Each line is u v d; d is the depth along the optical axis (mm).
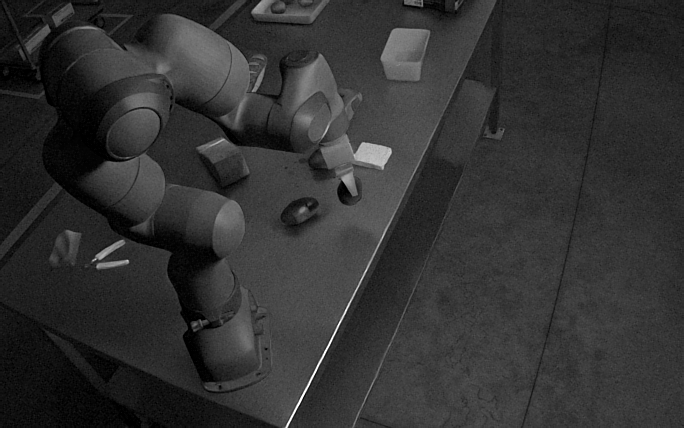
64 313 1309
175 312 1274
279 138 1004
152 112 664
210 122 1728
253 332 1147
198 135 1694
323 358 1155
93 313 1299
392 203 1409
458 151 2378
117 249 1427
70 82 656
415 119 1610
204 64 742
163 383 1178
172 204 936
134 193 806
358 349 1830
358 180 1281
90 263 1390
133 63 680
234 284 1126
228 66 780
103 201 779
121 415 1901
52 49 688
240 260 1351
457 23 1931
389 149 1512
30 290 1372
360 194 1295
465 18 1948
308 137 1002
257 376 1133
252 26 2098
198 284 1035
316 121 1010
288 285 1285
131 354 1211
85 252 1435
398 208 1401
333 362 1810
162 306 1289
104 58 665
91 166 727
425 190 2255
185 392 1154
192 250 937
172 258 1064
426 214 2172
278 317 1232
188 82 742
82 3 4276
